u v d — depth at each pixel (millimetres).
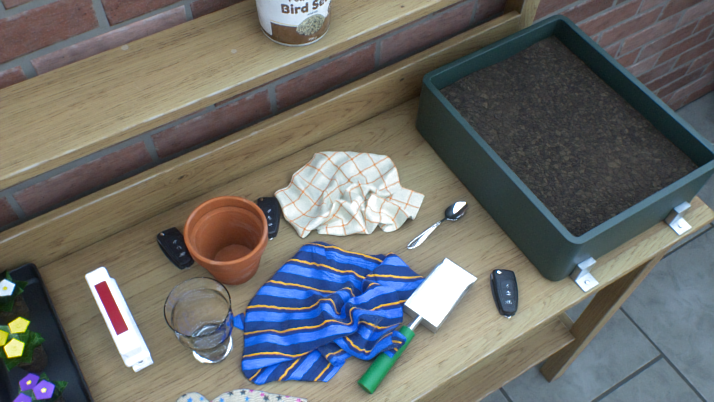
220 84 889
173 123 1122
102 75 890
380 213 1157
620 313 2030
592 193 1105
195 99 873
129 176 1161
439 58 1274
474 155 1132
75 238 1097
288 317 1056
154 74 894
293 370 1007
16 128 838
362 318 1011
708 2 1918
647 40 1885
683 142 1149
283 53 923
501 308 1072
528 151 1148
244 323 1055
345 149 1253
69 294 1078
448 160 1220
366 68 1289
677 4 1816
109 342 1037
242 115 1194
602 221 1074
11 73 890
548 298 1098
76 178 1095
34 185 1060
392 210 1163
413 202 1191
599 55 1227
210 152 1116
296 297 1080
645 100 1180
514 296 1081
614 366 1940
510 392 1889
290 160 1235
